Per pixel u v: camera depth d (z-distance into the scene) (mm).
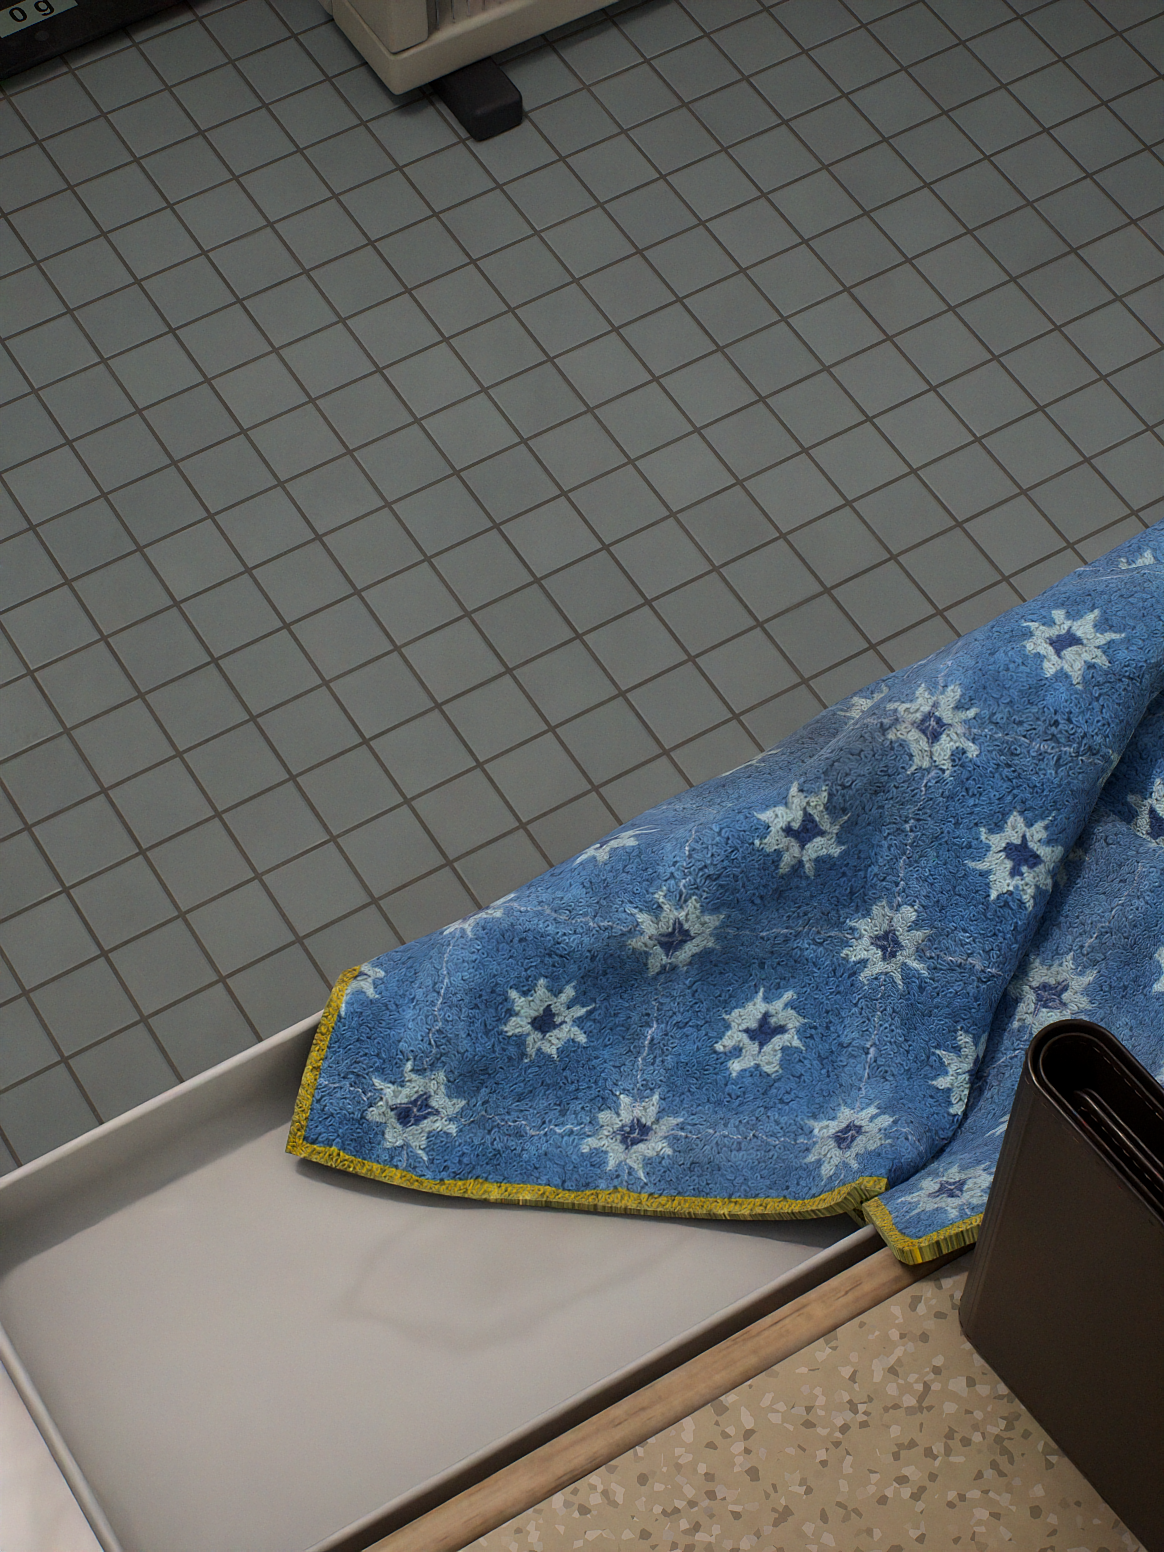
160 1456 721
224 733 1859
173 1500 715
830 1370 683
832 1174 742
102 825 1823
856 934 761
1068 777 749
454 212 2092
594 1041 762
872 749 748
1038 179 2111
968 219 2091
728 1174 751
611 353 2024
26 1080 1730
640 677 1883
